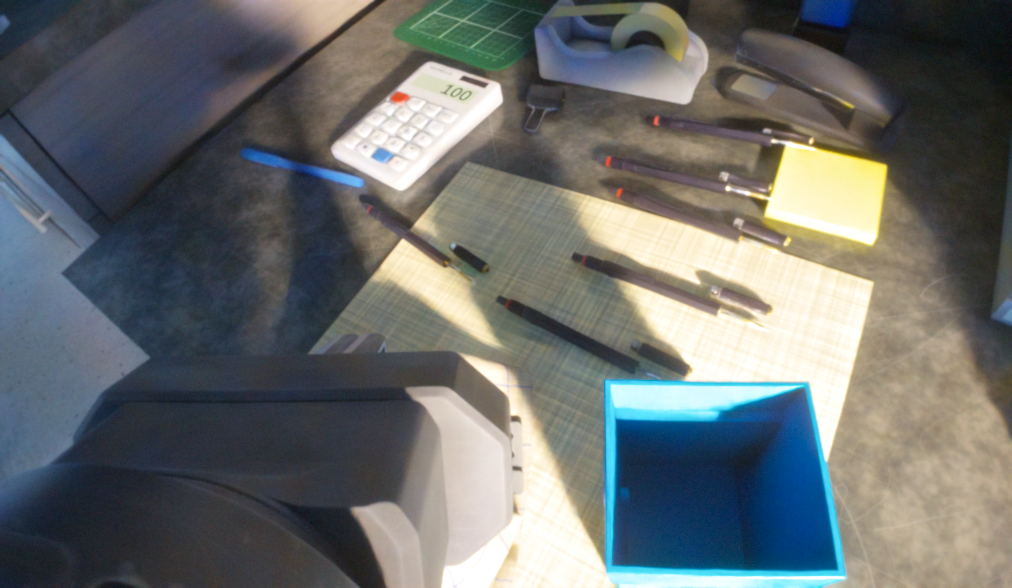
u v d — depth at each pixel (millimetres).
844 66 405
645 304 371
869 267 360
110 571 58
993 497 263
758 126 456
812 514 198
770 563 234
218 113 629
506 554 284
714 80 501
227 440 116
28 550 55
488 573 270
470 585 262
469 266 416
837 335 334
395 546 96
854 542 267
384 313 403
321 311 416
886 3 490
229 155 558
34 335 1506
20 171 659
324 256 449
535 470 318
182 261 475
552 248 413
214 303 439
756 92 468
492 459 136
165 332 430
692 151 451
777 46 423
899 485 278
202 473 93
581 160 466
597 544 289
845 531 271
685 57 492
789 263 371
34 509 64
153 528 65
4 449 1283
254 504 91
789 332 341
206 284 453
